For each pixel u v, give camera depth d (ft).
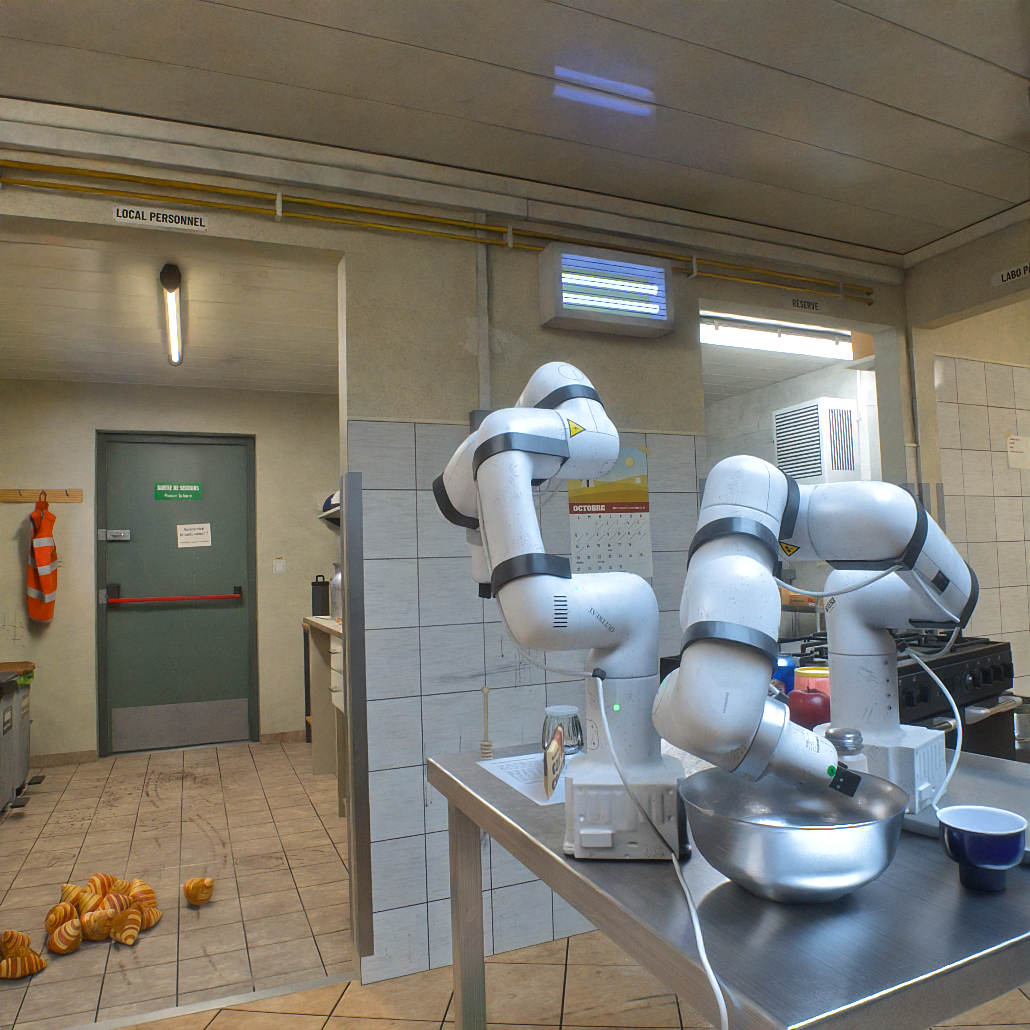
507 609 2.578
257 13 5.359
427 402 7.533
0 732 11.397
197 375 15.599
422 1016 6.389
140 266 9.862
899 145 7.395
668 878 2.322
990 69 6.151
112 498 16.281
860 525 2.391
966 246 9.461
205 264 9.909
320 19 5.455
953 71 6.190
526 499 2.612
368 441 7.267
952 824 2.266
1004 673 7.113
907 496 2.422
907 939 1.868
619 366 8.431
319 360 14.831
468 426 7.676
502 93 6.461
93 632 15.527
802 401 17.125
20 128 6.135
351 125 6.863
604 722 2.468
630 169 7.833
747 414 18.847
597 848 2.483
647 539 8.401
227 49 5.726
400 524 7.338
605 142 7.297
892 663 2.975
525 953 7.435
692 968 1.830
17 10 5.130
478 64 6.057
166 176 6.696
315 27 5.536
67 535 15.451
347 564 7.191
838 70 6.195
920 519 2.409
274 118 6.691
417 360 7.520
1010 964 1.808
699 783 2.478
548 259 7.870
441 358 7.620
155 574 16.526
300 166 7.055
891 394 10.311
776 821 2.512
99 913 7.817
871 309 10.054
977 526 10.607
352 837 7.143
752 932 1.955
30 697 14.988
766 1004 1.624
